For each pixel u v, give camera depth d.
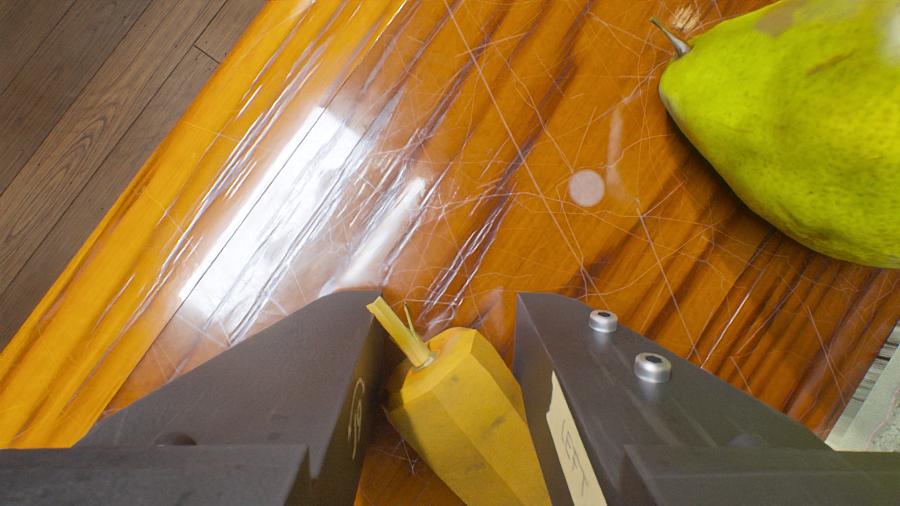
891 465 0.052
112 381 0.125
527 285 0.135
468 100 0.134
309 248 0.130
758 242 0.142
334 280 0.130
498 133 0.135
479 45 0.135
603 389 0.077
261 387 0.076
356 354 0.087
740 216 0.141
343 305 0.112
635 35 0.139
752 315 0.141
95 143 1.096
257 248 0.129
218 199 0.128
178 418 0.067
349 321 0.102
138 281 0.126
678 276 0.139
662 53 0.140
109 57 1.101
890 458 0.053
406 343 0.110
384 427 0.131
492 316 0.134
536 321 0.105
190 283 0.127
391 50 0.133
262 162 0.129
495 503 0.106
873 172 0.089
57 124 1.090
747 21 0.108
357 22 0.132
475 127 0.134
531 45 0.136
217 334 0.128
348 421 0.076
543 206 0.136
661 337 0.139
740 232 0.141
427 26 0.134
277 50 0.130
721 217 0.141
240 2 1.129
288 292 0.129
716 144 0.116
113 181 1.099
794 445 0.065
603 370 0.084
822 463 0.052
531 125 0.136
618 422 0.068
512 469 0.104
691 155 0.140
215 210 0.128
